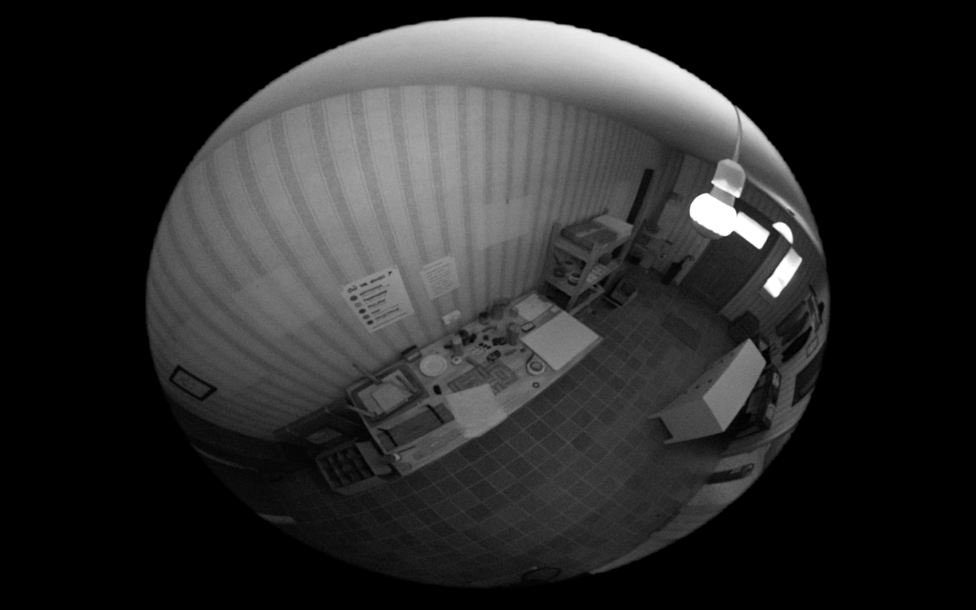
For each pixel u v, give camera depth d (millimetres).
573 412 1915
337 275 837
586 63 179
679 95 165
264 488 795
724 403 1059
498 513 1194
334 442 1477
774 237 1330
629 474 1356
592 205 1709
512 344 1615
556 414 1911
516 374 1474
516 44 131
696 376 2042
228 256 447
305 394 1134
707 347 2332
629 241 1810
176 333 314
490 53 187
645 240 3331
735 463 938
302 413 1219
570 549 756
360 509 1077
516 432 1796
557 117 836
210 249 371
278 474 1051
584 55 136
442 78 378
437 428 1191
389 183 706
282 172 421
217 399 596
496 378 1454
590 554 620
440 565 603
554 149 1018
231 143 184
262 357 772
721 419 967
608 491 1258
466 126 677
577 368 2268
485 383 1427
